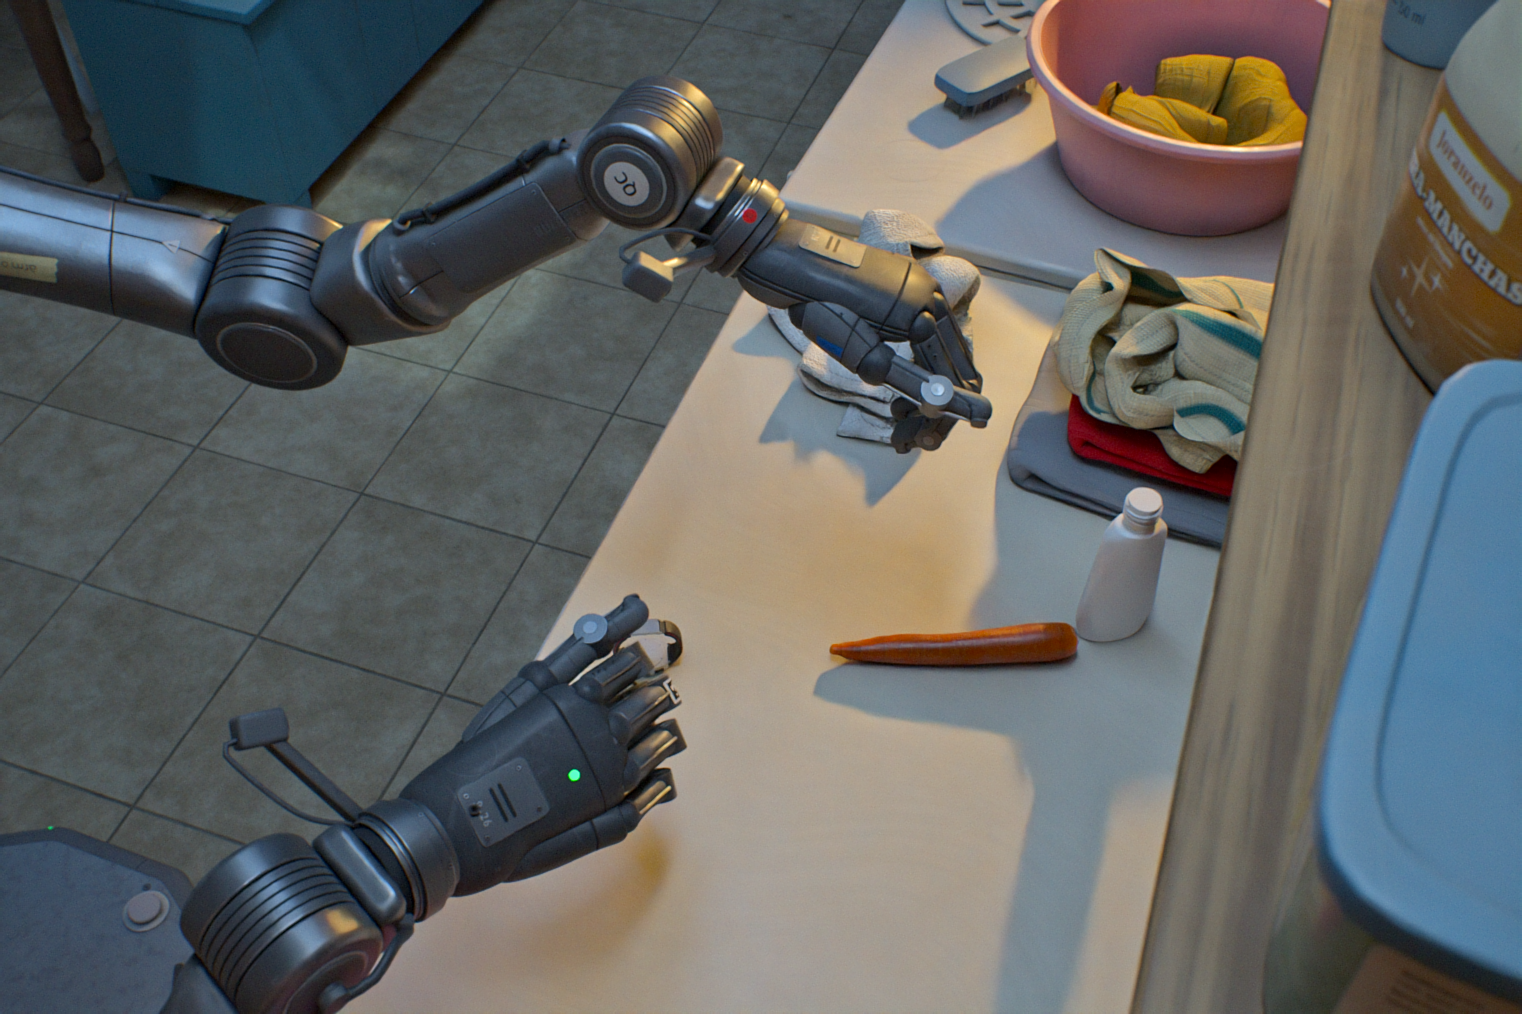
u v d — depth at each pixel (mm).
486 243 992
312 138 2776
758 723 1042
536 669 854
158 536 2322
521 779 811
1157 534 1014
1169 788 1010
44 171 2951
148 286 1051
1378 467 542
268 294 1041
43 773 2037
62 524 2337
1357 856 320
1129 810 999
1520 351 525
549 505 2371
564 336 2639
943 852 977
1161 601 1118
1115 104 1446
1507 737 342
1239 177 1380
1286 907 385
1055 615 1108
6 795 2013
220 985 742
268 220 1073
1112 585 1044
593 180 920
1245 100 1490
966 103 1572
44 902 1628
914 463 1211
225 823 1988
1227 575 508
